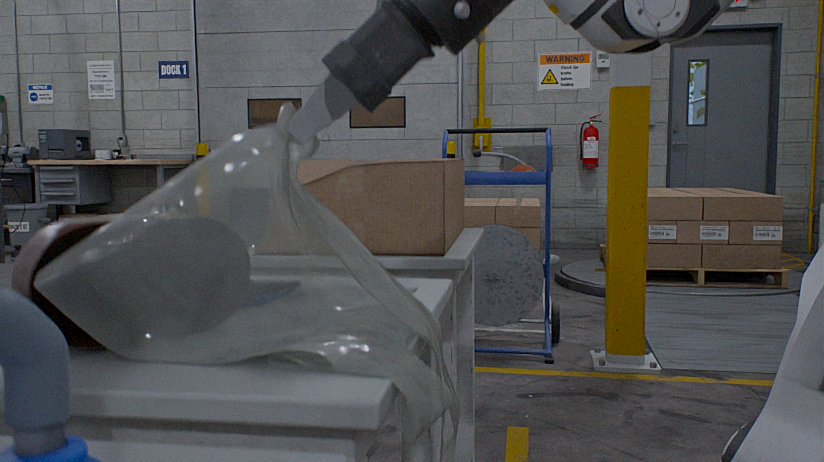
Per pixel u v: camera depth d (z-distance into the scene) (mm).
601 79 7117
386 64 563
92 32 7932
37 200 7493
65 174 7421
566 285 5171
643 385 3016
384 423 2599
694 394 2905
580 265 5710
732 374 3164
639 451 2354
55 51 8020
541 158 7196
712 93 7105
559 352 3511
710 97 7111
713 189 5586
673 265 4773
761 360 3334
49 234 598
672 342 3606
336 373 544
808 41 6797
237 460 392
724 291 4622
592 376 3134
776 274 4784
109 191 7931
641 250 3193
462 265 1140
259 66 7585
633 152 3163
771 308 4202
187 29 7756
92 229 623
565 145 7230
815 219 6918
